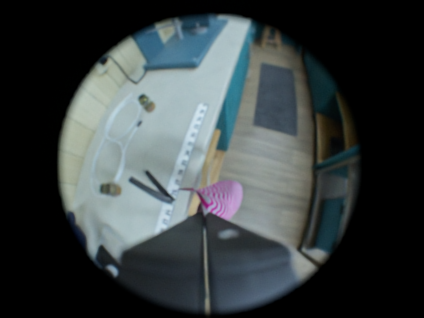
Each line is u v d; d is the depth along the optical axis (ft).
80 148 1.214
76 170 1.204
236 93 2.526
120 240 0.913
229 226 0.206
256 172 3.824
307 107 4.102
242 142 4.114
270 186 3.661
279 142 3.941
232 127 3.340
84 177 1.199
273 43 5.401
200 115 1.129
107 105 1.444
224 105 1.817
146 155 1.118
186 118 1.152
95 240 0.983
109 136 1.267
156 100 1.275
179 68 1.367
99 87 1.204
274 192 3.600
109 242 0.895
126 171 1.112
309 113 4.032
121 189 1.075
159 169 1.065
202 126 1.107
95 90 1.165
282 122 4.076
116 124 1.293
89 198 1.115
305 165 3.632
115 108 1.378
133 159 1.131
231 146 4.132
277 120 4.116
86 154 1.281
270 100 4.353
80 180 1.202
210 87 1.212
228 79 1.228
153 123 1.197
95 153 1.249
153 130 1.175
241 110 4.412
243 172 3.880
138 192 1.042
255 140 4.071
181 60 1.280
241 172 3.889
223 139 2.947
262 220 3.455
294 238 3.147
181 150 1.069
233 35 1.488
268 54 5.119
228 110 2.119
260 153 3.946
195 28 1.475
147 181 1.055
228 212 0.614
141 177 1.072
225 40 1.457
